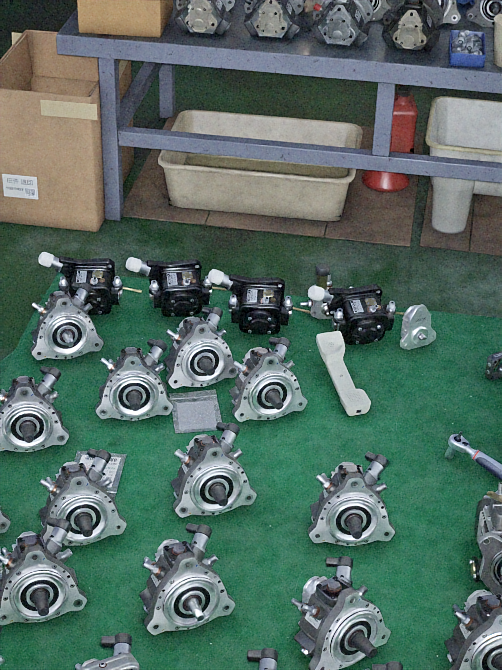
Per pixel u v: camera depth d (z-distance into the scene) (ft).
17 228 11.859
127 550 7.728
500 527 7.382
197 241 11.732
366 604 6.896
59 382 9.094
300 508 8.071
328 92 14.515
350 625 6.847
